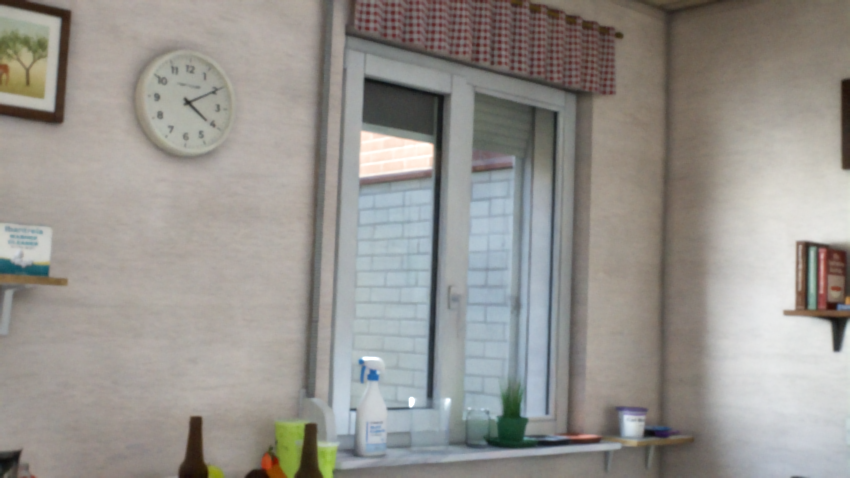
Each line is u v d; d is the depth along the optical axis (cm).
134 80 259.0
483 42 329.1
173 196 264.9
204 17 272.2
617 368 374.6
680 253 389.4
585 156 371.4
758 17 372.8
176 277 264.7
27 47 240.0
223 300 273.1
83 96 250.4
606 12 377.3
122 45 257.2
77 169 248.8
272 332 282.4
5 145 238.0
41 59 242.1
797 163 357.4
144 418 257.7
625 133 381.9
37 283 224.3
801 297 334.9
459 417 334.5
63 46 245.1
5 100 236.6
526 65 339.7
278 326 283.7
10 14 237.7
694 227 385.8
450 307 329.0
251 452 276.9
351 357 304.9
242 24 279.5
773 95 366.1
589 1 371.4
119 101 256.3
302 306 288.9
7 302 235.2
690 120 390.7
